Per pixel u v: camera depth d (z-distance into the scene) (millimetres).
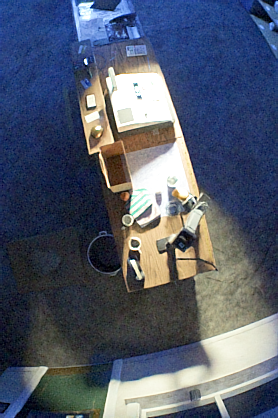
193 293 2656
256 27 2793
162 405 1723
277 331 2254
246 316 2643
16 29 2793
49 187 2699
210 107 2734
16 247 2668
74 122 2726
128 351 2629
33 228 2682
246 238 2678
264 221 2685
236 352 2166
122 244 1760
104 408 1714
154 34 2776
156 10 2796
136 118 1589
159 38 2773
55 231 2676
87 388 2103
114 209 1769
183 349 2545
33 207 2691
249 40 2780
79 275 2658
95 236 2679
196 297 2654
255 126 2727
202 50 2767
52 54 2766
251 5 2510
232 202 2693
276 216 2687
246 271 2664
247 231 2681
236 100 2739
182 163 1781
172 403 1724
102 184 1775
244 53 2769
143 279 1751
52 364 2618
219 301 2652
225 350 2278
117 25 1764
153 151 1783
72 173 2704
